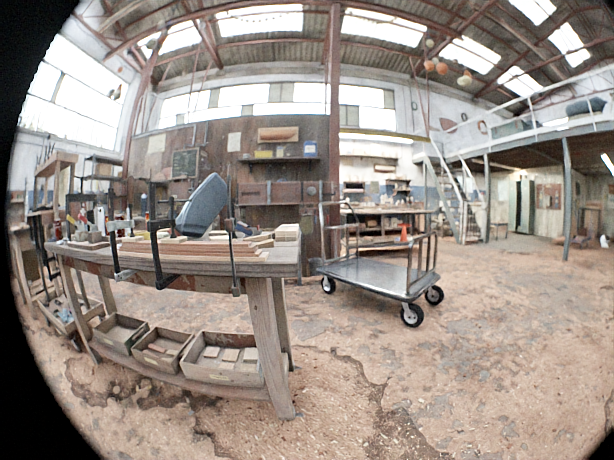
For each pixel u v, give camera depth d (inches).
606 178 124.22
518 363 30.45
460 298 72.18
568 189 86.83
